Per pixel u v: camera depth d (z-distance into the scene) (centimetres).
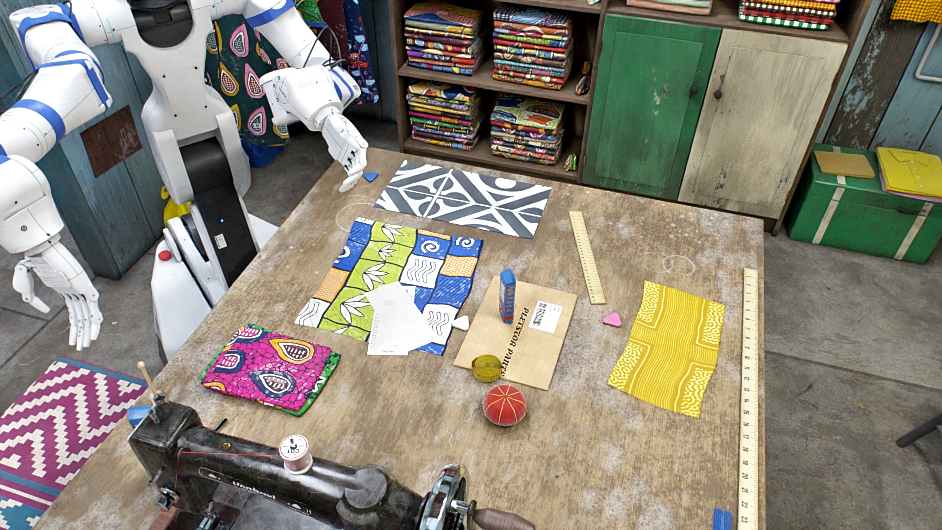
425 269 143.3
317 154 329.9
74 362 233.3
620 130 272.9
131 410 103.1
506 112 296.0
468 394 119.6
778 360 236.3
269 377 120.3
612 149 279.6
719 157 267.4
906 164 267.3
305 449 72.7
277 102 130.4
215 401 118.2
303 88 125.9
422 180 166.9
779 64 237.6
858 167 269.3
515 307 134.8
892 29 253.3
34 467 203.6
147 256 274.6
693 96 254.8
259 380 119.7
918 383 229.2
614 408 117.6
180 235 214.8
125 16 141.9
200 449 77.4
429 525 67.4
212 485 87.3
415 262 144.9
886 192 258.8
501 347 127.1
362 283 140.1
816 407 221.8
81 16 138.2
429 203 160.0
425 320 132.3
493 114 294.8
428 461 109.8
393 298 136.8
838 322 249.7
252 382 119.4
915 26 250.3
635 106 264.2
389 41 321.1
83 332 105.6
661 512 103.5
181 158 169.3
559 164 303.3
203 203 180.4
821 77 236.4
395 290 138.3
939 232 262.1
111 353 237.1
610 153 281.1
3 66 204.8
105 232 252.2
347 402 118.2
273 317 133.0
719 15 242.6
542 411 117.0
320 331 130.4
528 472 108.4
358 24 260.9
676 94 256.0
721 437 113.4
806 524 192.2
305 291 138.4
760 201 274.4
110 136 244.4
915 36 252.5
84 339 104.5
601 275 142.3
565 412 116.9
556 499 105.0
